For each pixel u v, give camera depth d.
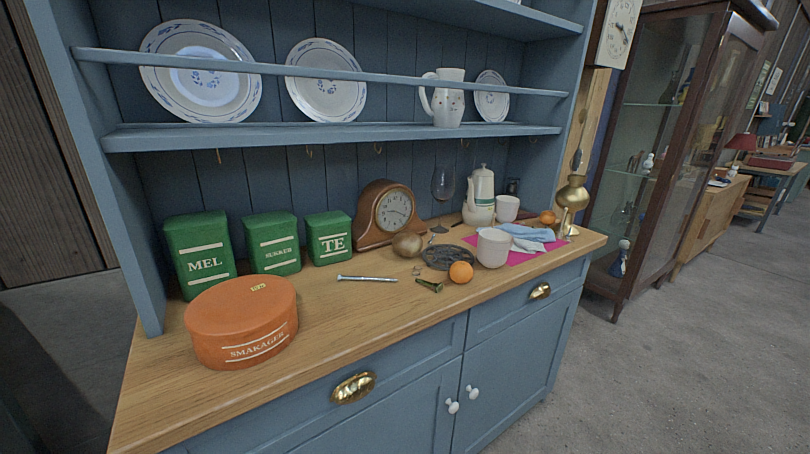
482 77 1.056
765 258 2.904
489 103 1.100
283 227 0.700
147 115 0.611
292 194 0.829
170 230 0.574
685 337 1.836
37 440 0.650
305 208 0.863
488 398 1.012
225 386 0.457
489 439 1.119
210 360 0.476
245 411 0.453
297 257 0.747
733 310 2.109
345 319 0.608
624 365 1.617
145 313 0.522
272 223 0.682
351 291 0.697
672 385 1.509
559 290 1.034
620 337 1.816
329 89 0.771
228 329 0.461
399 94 0.913
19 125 0.534
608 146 1.752
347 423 0.633
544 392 1.303
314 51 0.735
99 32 0.538
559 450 1.202
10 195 0.555
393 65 0.872
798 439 1.274
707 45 1.345
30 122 0.540
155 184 0.654
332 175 0.877
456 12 0.803
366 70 0.833
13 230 0.571
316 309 0.633
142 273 0.505
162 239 0.694
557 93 1.004
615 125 1.703
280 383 0.473
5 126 0.526
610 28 1.206
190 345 0.529
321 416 0.584
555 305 1.057
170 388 0.450
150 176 0.645
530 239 0.981
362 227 0.880
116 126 0.536
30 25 0.506
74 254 0.630
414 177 1.049
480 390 0.958
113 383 0.750
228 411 0.437
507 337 0.926
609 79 1.589
